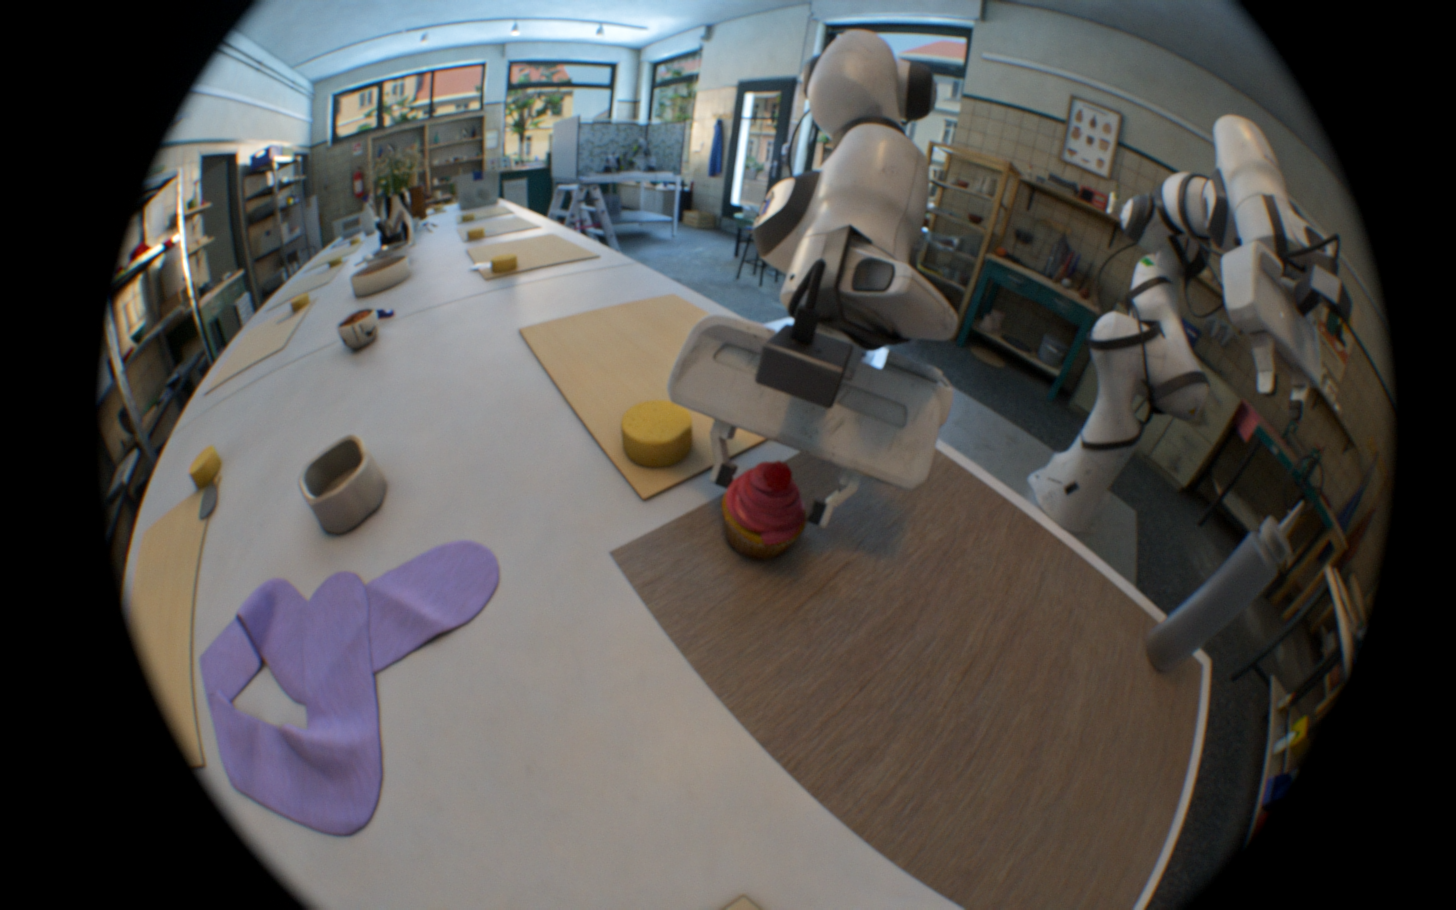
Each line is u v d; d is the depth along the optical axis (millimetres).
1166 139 1177
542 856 103
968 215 2563
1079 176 1939
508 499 293
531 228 1153
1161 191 344
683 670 214
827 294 233
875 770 169
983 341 3170
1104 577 288
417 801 99
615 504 310
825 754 178
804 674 219
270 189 1295
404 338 484
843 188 245
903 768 169
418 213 1485
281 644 119
